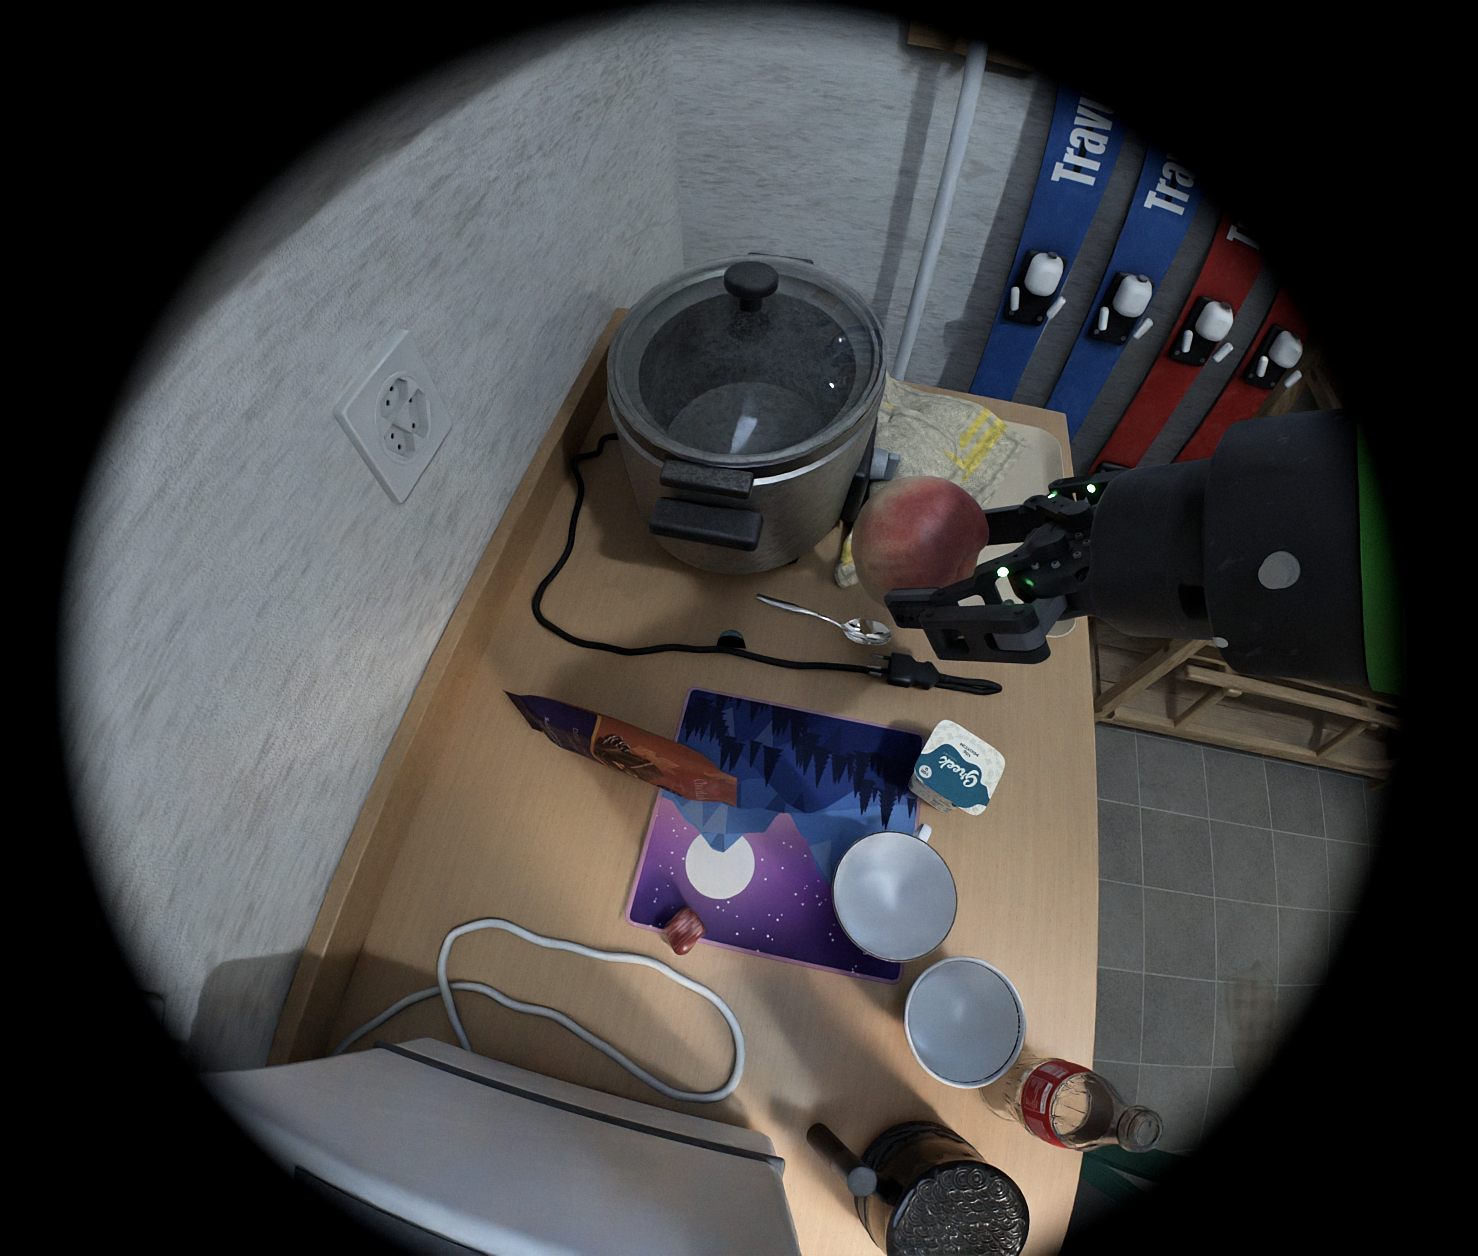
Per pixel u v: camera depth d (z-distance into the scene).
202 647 0.283
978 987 0.407
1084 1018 0.417
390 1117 0.237
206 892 0.303
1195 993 1.185
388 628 0.440
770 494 0.459
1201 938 1.240
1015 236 0.805
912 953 0.389
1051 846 0.478
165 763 0.269
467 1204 0.181
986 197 0.767
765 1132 0.387
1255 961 1.207
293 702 0.357
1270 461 0.168
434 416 0.426
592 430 0.695
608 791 0.499
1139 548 0.216
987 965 0.383
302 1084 0.234
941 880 0.414
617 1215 0.207
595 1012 0.423
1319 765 1.338
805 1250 0.350
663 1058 0.409
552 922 0.452
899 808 0.490
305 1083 0.237
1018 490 0.652
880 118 0.707
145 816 0.258
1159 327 0.859
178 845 0.281
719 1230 0.213
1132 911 1.275
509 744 0.518
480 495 0.529
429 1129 0.239
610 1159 0.266
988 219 0.794
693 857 0.472
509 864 0.471
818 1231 0.356
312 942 0.394
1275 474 0.165
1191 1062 1.117
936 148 0.725
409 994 0.424
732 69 0.685
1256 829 1.352
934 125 0.698
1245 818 1.366
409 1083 0.290
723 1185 0.264
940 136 0.710
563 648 0.561
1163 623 0.223
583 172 0.560
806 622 0.575
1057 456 0.658
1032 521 0.330
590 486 0.654
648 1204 0.224
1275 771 1.421
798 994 0.430
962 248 0.843
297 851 0.379
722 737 0.518
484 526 0.548
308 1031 0.379
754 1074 0.405
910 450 0.600
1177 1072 1.110
